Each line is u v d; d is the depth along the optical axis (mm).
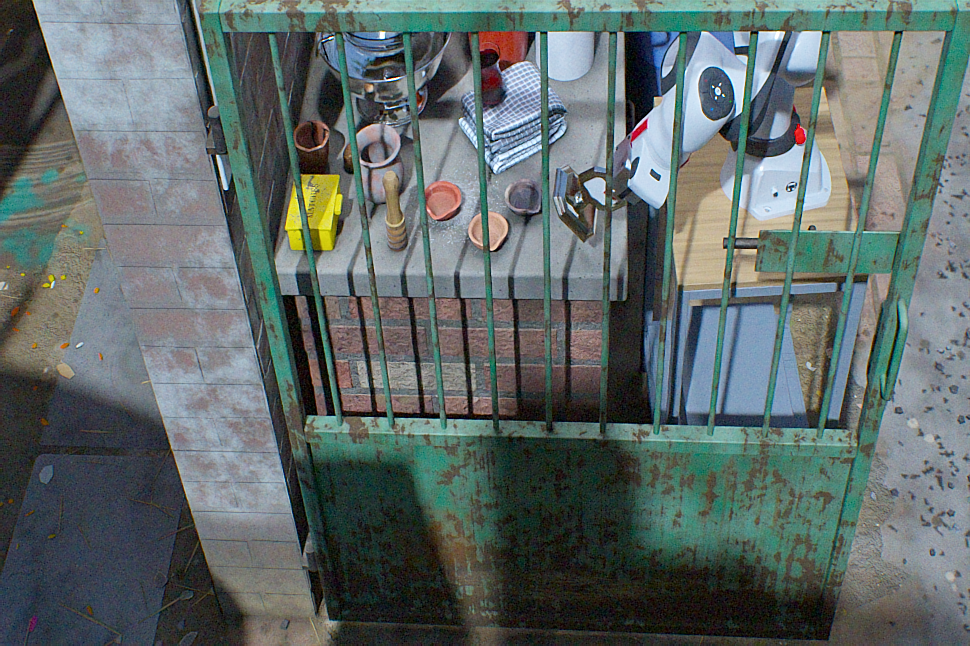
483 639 2910
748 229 2545
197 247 2228
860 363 3283
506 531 2650
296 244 2417
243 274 2291
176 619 2986
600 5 1817
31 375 3422
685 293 2490
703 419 2901
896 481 3080
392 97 2500
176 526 3126
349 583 2817
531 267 2369
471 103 2538
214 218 2181
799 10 1787
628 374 3307
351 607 2871
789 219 2554
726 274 2134
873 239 2090
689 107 1986
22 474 3243
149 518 3144
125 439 3282
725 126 2091
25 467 3255
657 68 3613
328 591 2815
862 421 2337
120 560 3082
